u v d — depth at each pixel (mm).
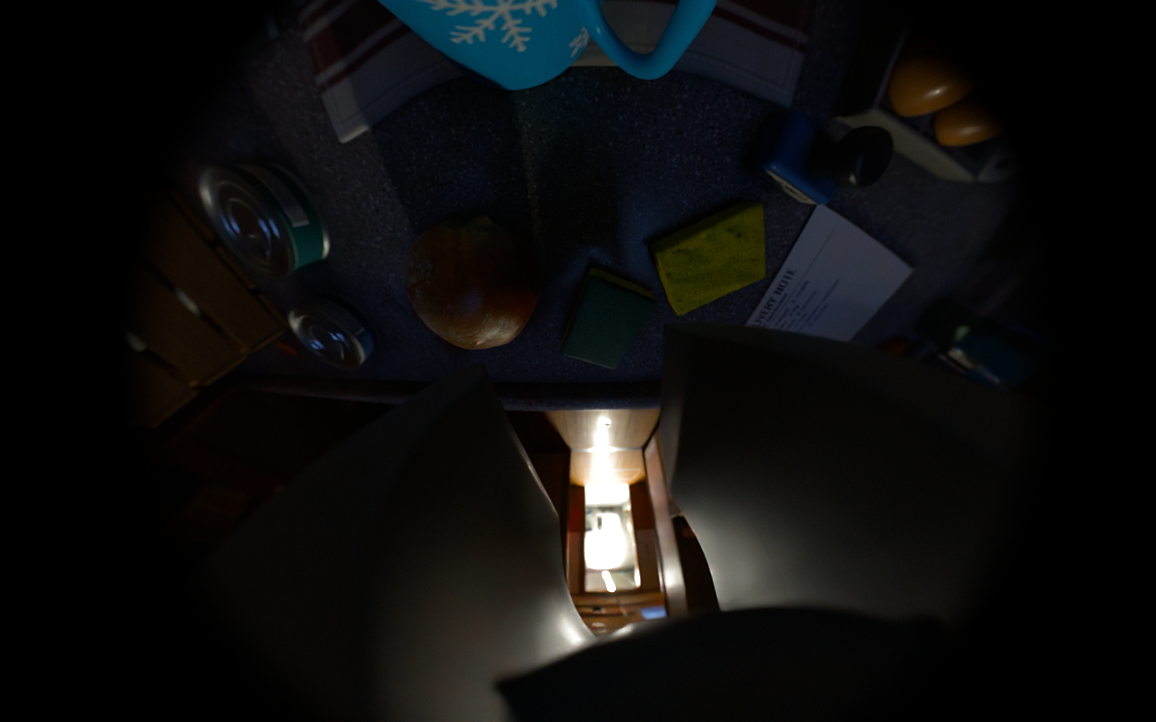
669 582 1384
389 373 235
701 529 56
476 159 99
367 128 75
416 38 51
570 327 164
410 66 59
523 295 126
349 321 151
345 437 685
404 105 72
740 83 68
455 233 97
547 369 230
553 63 61
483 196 114
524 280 122
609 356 186
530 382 246
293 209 82
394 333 189
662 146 97
